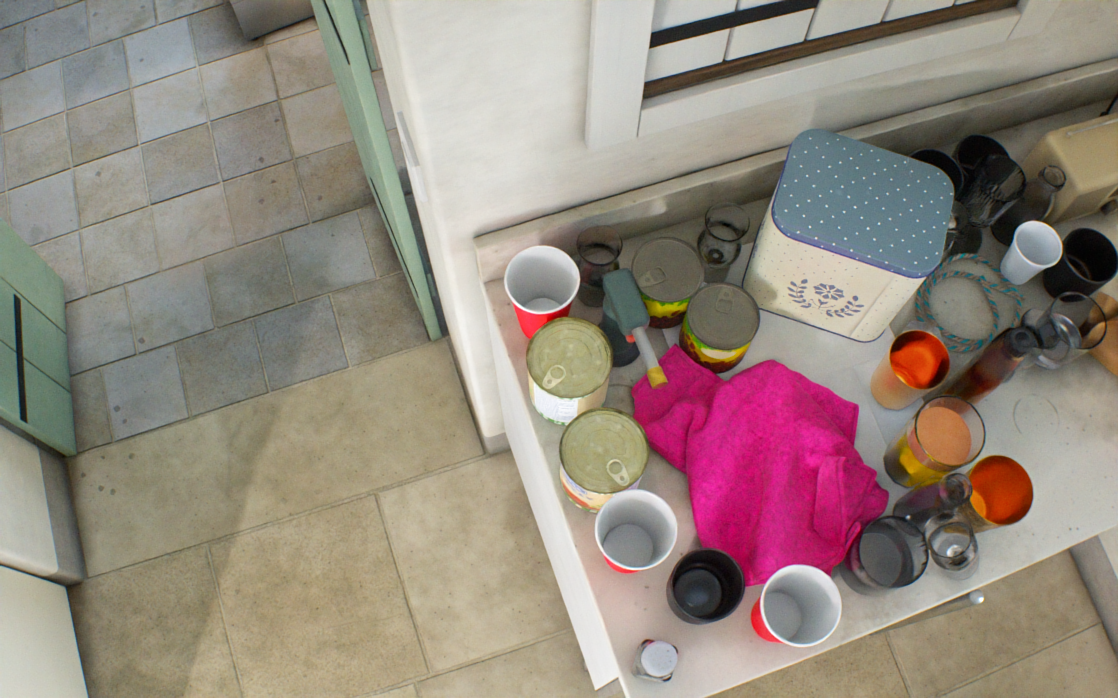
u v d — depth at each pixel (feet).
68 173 8.069
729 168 4.167
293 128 8.186
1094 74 4.372
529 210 4.019
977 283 4.322
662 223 4.372
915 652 6.569
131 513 6.980
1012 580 6.736
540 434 4.086
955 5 3.610
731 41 3.375
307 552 6.876
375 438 7.184
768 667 3.727
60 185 8.026
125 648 6.618
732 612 3.526
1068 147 4.101
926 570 3.854
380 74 8.376
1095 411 4.090
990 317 4.260
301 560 6.855
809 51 3.575
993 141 4.269
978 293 4.303
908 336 3.879
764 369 4.089
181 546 6.892
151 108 8.297
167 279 7.678
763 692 6.492
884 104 4.153
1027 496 3.604
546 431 4.090
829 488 3.820
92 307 7.595
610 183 4.033
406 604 6.740
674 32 3.205
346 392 7.316
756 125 3.974
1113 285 4.315
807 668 6.545
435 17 2.771
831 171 3.698
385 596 6.761
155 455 7.144
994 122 4.515
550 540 5.592
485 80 3.127
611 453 3.674
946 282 4.324
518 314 4.006
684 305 4.050
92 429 7.220
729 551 3.871
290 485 7.058
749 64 3.533
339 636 6.659
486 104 3.250
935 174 3.703
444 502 7.007
